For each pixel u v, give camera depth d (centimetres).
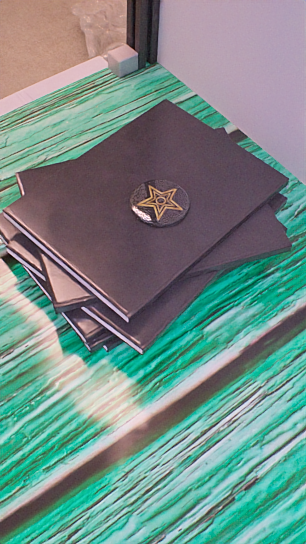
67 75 84.6
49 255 61.8
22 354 60.8
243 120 78.1
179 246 62.0
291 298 65.9
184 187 66.3
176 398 59.1
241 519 53.0
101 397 58.8
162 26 81.3
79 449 55.8
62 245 61.4
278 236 64.5
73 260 60.5
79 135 77.7
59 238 61.9
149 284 59.4
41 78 193.5
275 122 73.5
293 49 65.2
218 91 79.1
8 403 57.9
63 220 63.1
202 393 59.5
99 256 60.9
